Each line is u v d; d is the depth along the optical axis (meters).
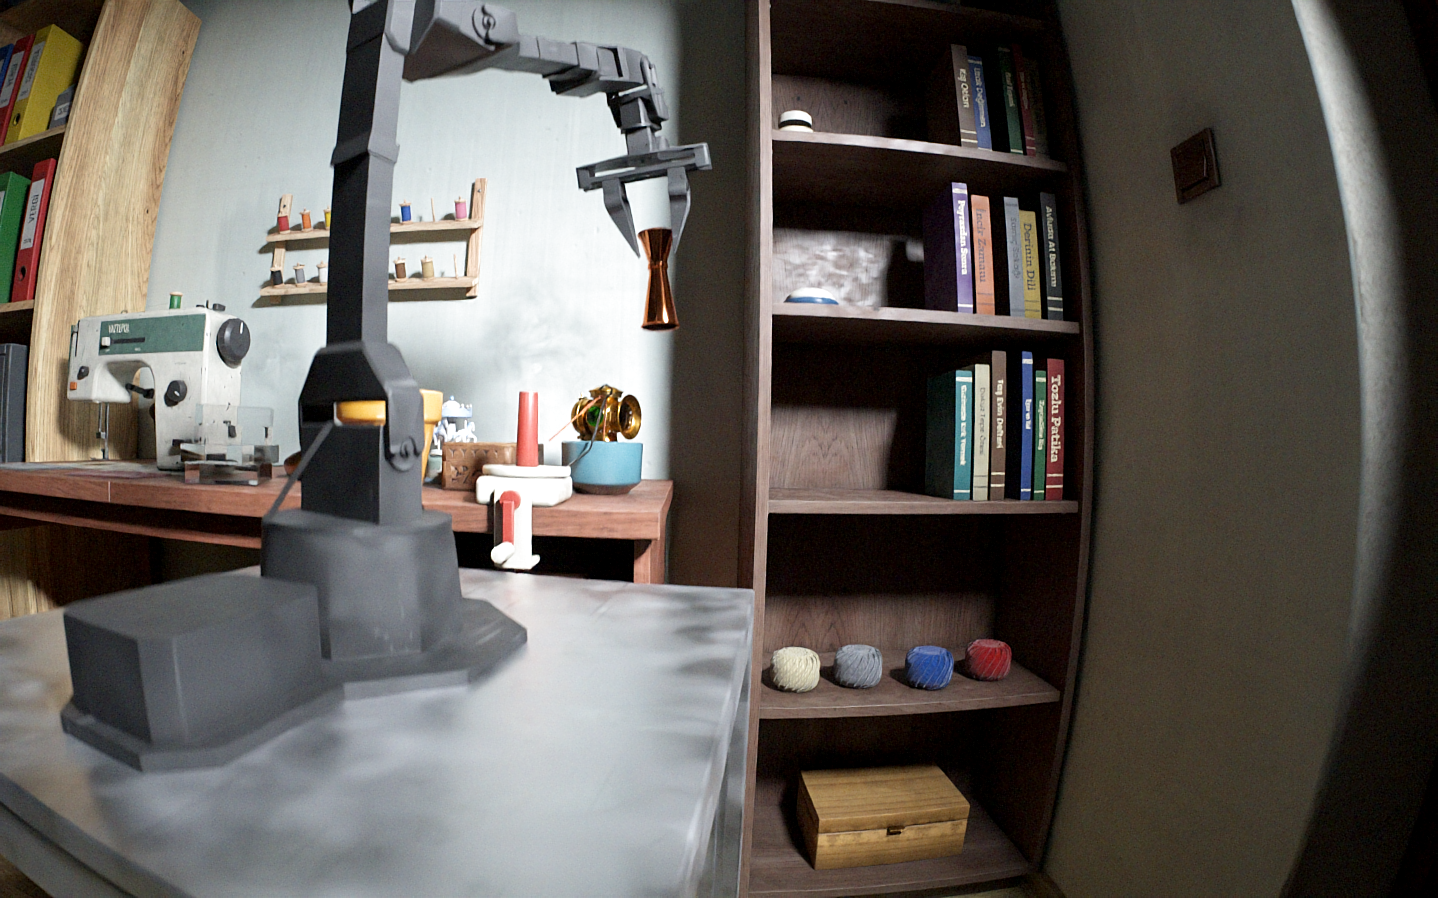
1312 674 0.472
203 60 1.238
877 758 1.194
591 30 1.235
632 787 0.229
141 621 0.207
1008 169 0.958
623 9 1.235
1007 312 0.958
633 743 0.268
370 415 0.722
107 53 0.949
